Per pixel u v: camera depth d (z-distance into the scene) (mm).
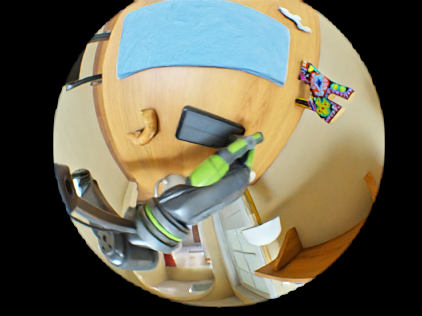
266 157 297
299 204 197
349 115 70
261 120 198
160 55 77
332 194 102
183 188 79
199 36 73
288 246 118
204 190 79
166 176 243
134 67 72
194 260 1865
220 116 169
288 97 171
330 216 77
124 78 80
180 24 51
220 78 130
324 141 155
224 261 574
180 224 64
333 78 84
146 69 89
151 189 285
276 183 315
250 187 473
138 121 137
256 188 425
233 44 88
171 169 235
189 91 133
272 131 227
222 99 154
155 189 176
